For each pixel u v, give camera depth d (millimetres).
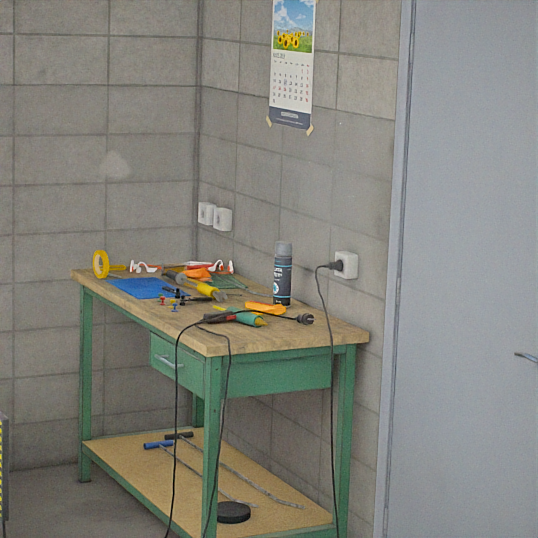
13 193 5680
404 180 4602
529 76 3999
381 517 4827
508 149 4104
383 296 4758
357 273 4898
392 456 4767
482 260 4248
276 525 4930
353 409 4978
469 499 4379
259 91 5484
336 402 5083
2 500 3426
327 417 5148
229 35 5691
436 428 4521
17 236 5721
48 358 5881
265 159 5471
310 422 5266
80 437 5769
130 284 5408
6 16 5533
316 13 5054
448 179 4383
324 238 5094
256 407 5662
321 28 5028
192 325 4719
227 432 5919
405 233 4618
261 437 5637
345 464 4906
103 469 5548
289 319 4950
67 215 5801
